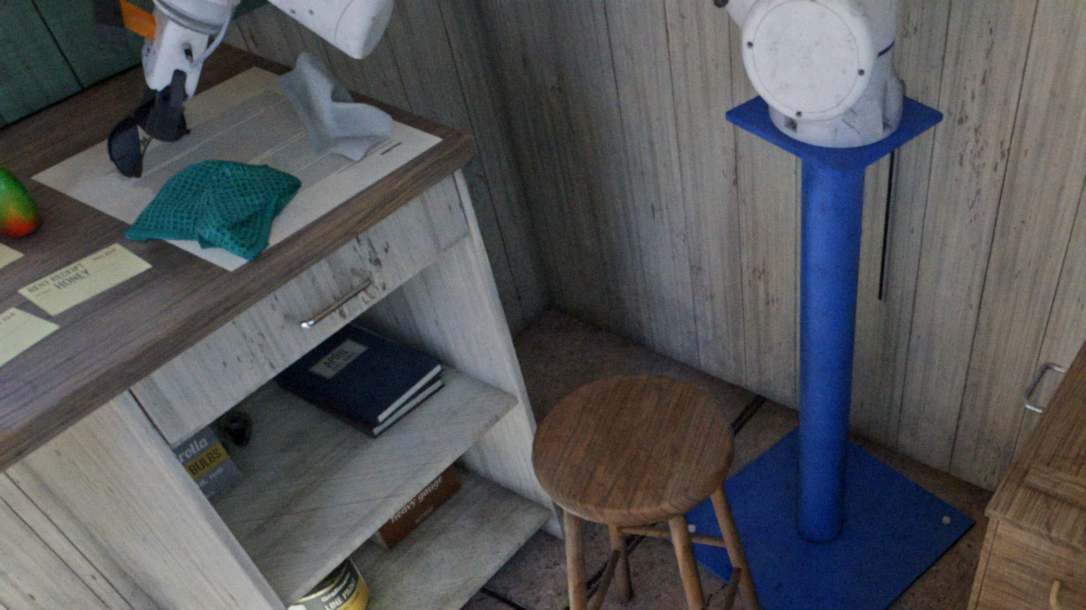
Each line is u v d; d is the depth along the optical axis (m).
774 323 2.256
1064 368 1.466
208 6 1.217
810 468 1.993
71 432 1.340
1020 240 1.795
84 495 1.560
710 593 2.097
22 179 1.303
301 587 1.547
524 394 1.826
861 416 2.339
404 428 1.761
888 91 1.372
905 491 2.282
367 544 2.005
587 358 2.514
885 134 1.399
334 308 1.324
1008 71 1.585
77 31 1.394
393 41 1.870
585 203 2.275
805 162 1.478
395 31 1.865
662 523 2.205
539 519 2.066
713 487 1.447
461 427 1.769
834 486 2.039
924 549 2.182
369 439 1.741
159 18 1.234
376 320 1.874
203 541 1.412
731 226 2.109
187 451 1.567
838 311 1.674
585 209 2.289
